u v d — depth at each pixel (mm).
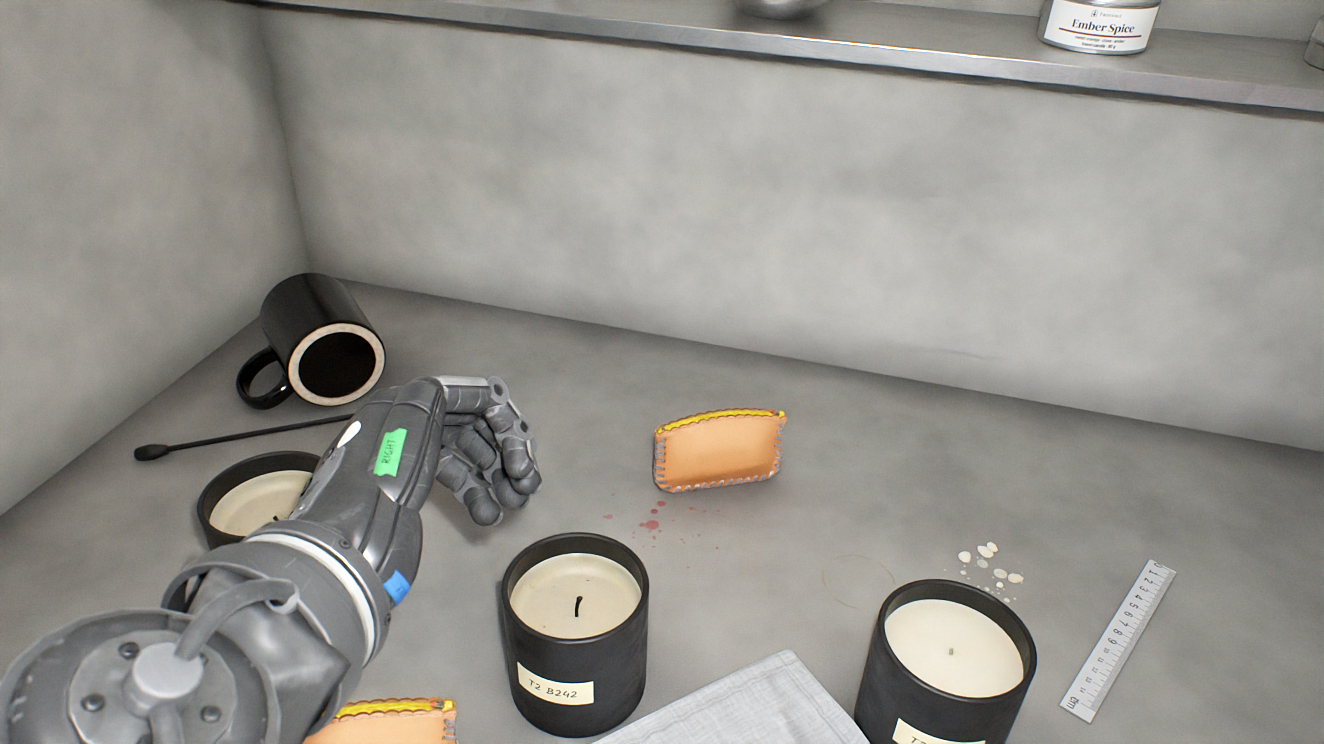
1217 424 747
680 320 837
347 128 823
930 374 796
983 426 749
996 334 757
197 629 222
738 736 503
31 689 207
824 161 717
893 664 450
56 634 224
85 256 658
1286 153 623
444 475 431
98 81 641
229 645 242
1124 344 731
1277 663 557
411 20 748
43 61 598
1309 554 636
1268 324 691
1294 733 516
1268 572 621
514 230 834
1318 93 493
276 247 866
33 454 646
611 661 469
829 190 729
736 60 692
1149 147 645
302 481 578
